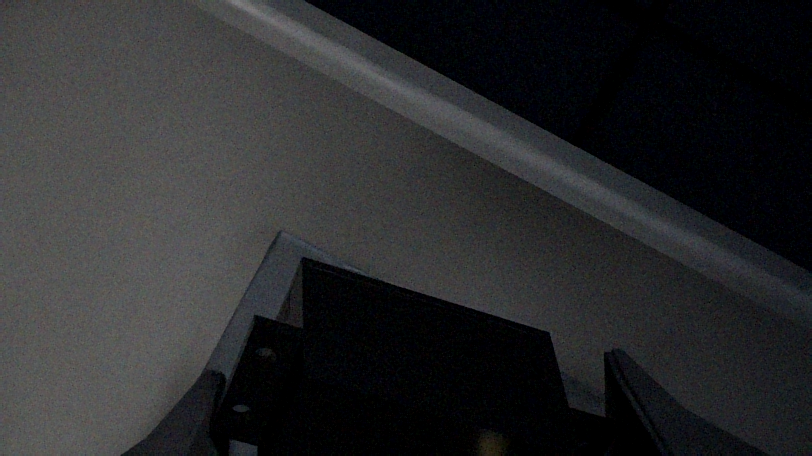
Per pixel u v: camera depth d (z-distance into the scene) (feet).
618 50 3.716
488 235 1.222
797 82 3.737
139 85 1.183
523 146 1.201
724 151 3.803
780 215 3.860
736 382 1.264
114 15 1.164
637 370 0.743
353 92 1.182
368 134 1.194
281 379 0.708
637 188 1.260
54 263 1.237
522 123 1.253
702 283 1.233
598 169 1.249
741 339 1.250
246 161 1.203
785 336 1.249
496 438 0.697
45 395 1.279
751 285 1.233
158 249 1.231
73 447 1.296
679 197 3.847
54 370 1.271
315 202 1.214
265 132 1.195
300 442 0.691
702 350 1.254
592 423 0.733
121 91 1.185
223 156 1.202
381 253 1.229
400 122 1.190
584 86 3.749
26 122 1.195
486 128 1.196
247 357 0.701
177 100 1.187
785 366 1.258
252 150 1.200
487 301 1.242
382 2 3.684
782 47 3.706
